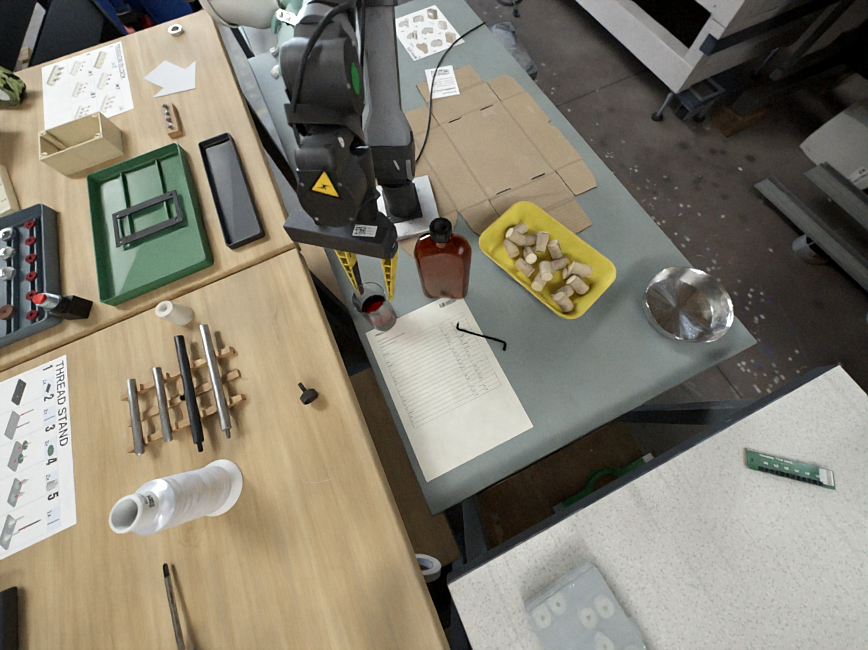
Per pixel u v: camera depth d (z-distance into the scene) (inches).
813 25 75.33
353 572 14.43
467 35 33.53
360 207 12.97
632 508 16.05
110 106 25.59
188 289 19.95
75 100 26.04
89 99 26.00
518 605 14.99
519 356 22.03
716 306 21.69
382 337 22.97
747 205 60.13
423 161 28.04
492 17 82.22
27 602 14.67
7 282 20.12
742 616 14.45
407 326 23.15
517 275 23.74
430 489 19.59
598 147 66.47
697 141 65.70
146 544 15.21
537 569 15.41
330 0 10.24
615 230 24.93
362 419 17.17
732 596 14.71
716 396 49.24
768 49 61.92
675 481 16.35
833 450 16.45
